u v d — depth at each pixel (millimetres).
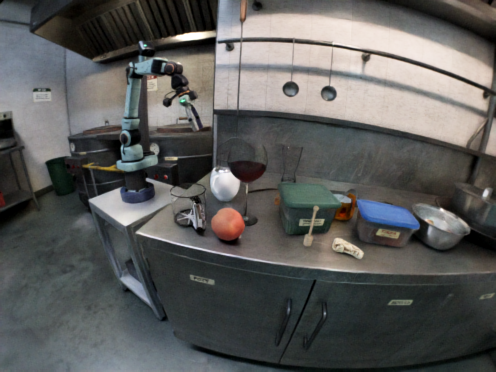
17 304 684
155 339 796
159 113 2089
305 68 829
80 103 2245
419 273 357
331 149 915
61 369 493
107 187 1697
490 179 727
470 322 396
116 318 855
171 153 1306
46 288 879
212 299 527
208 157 1430
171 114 2068
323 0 669
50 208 1822
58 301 829
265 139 964
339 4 661
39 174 2044
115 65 1939
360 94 819
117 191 907
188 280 513
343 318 464
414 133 817
